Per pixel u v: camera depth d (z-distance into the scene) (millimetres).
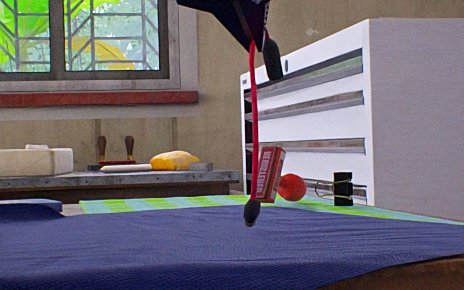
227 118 2820
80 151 2734
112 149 2752
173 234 616
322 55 1568
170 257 483
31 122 2708
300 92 1811
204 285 433
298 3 2870
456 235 561
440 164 1338
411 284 461
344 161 1529
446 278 465
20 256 519
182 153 2429
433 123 1337
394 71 1329
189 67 2798
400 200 1327
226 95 2821
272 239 570
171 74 2786
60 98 2694
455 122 1343
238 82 2829
